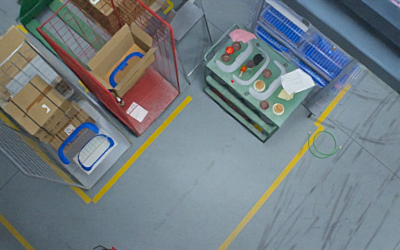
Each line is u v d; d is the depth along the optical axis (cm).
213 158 423.8
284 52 372.5
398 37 85.5
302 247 402.7
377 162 424.4
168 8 465.6
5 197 411.7
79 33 447.8
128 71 346.4
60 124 327.0
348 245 403.5
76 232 404.1
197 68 448.0
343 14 95.1
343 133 431.7
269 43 395.9
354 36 93.7
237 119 419.3
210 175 419.4
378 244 403.9
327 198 414.8
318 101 423.1
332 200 414.3
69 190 414.2
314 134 431.1
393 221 409.6
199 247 401.9
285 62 355.5
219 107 437.3
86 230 404.7
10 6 464.9
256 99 346.9
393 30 84.9
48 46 443.7
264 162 423.3
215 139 428.7
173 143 427.2
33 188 414.2
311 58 366.0
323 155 425.7
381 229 407.5
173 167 421.1
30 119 301.1
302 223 408.4
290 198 414.5
